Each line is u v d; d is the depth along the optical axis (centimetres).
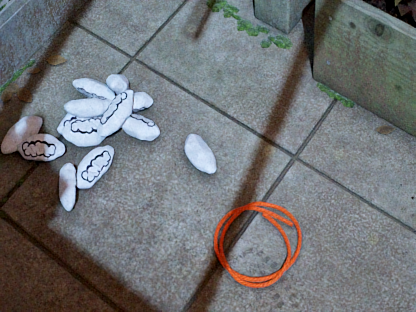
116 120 178.7
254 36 199.5
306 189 172.3
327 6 175.9
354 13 172.0
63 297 160.5
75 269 164.2
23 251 167.3
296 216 168.5
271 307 156.7
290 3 194.2
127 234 168.4
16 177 178.2
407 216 167.1
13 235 169.7
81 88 187.1
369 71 177.5
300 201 170.6
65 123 182.5
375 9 170.1
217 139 181.5
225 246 165.4
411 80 171.1
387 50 171.2
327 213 168.5
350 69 180.9
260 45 197.6
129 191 174.6
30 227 170.6
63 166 174.3
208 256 164.3
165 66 195.4
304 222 167.6
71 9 206.6
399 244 163.2
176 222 169.4
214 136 182.0
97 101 180.4
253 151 179.0
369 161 175.8
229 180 174.8
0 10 187.1
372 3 179.6
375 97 180.3
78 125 179.7
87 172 174.2
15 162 180.7
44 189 176.1
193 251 165.2
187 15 205.2
